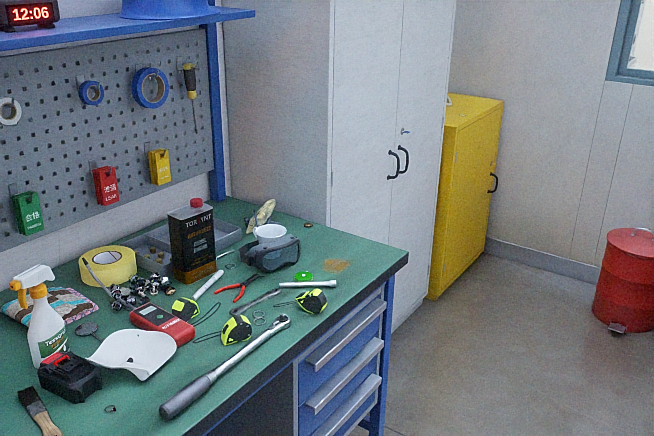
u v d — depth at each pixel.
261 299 1.552
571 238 3.237
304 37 1.839
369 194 2.241
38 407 1.179
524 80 3.101
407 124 2.359
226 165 2.193
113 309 1.500
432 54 2.389
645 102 2.823
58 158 1.590
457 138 2.721
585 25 2.858
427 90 2.432
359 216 2.219
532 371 2.577
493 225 3.469
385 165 2.290
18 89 1.457
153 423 1.164
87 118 1.631
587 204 3.130
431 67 2.410
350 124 2.008
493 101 3.110
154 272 1.625
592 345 2.749
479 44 3.170
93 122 1.650
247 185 2.188
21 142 1.496
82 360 1.243
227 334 1.377
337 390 1.654
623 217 3.050
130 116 1.746
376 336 1.869
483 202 3.259
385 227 2.423
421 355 2.664
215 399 1.226
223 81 2.075
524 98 3.131
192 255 1.605
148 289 1.598
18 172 1.508
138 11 1.517
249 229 1.910
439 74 2.489
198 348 1.377
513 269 3.373
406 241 2.632
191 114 1.939
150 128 1.816
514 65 3.104
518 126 3.197
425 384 2.491
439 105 2.566
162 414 1.167
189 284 1.626
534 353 2.689
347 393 1.796
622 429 2.278
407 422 2.294
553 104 3.060
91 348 1.371
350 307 1.590
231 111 2.111
